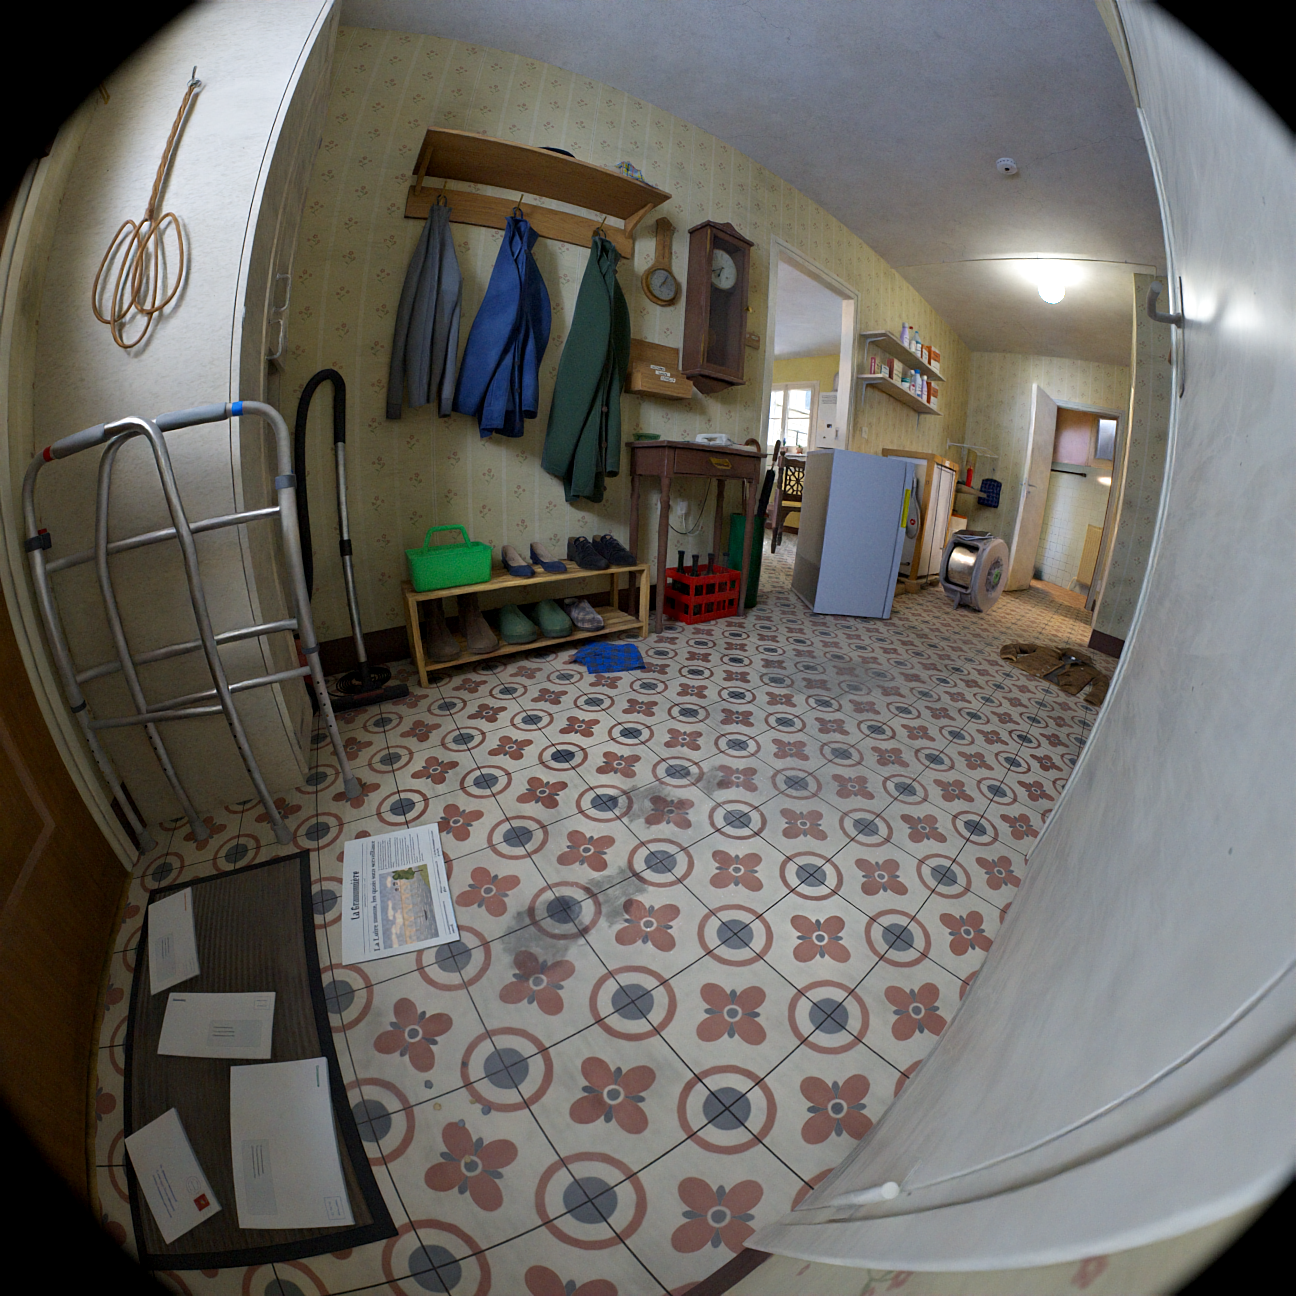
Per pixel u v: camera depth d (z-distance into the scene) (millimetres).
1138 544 1820
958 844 806
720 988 547
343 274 878
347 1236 140
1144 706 323
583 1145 325
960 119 818
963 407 3858
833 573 2201
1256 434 111
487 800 889
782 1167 302
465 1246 180
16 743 206
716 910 682
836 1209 176
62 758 319
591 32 636
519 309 1160
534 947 587
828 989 537
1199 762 144
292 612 1170
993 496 3936
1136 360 1475
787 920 662
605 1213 248
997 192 1205
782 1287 100
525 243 1071
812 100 969
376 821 776
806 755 1122
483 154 809
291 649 928
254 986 382
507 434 1409
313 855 655
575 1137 333
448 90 685
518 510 1604
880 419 2893
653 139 1200
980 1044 253
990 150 931
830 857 796
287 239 621
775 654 1753
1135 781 261
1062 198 1007
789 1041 464
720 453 1746
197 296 363
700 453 1685
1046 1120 88
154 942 346
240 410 471
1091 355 2577
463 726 1143
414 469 1307
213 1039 275
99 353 264
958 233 1722
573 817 872
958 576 2674
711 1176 296
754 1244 193
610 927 639
